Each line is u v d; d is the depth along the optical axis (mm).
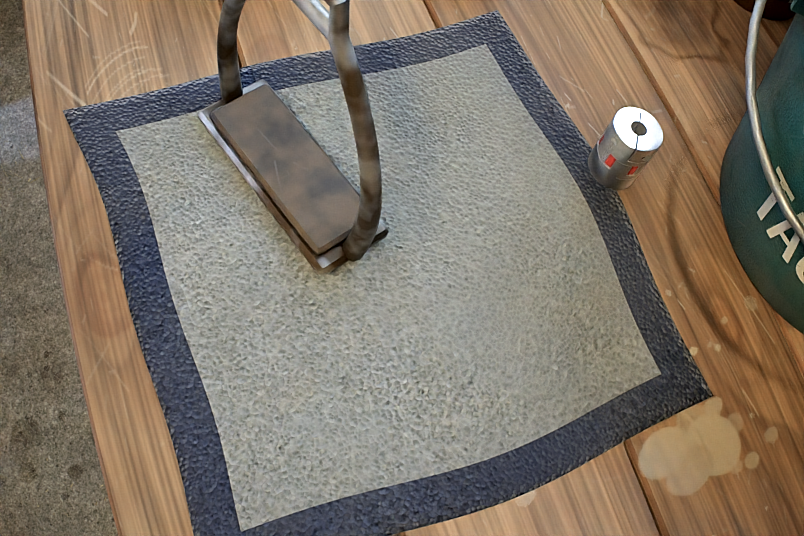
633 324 442
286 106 457
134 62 472
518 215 462
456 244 448
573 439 409
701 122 514
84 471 1223
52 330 1312
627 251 462
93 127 448
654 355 436
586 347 433
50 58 466
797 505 411
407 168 465
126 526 362
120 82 465
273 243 434
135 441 380
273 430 391
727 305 458
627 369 430
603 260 457
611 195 476
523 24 527
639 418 419
